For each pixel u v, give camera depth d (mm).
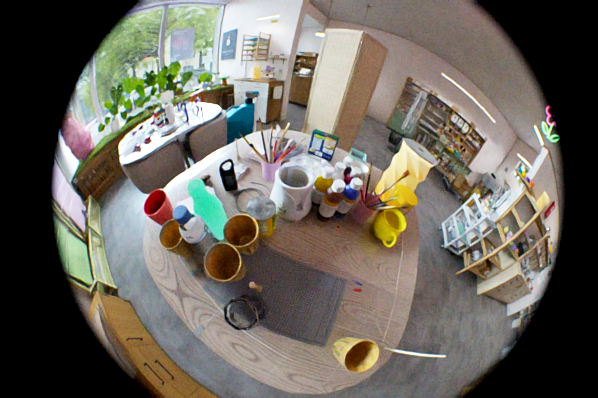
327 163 684
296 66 4405
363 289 349
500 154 2099
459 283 1010
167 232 261
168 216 317
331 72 1131
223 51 1951
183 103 1046
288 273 350
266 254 372
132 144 493
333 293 331
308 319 274
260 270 339
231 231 329
